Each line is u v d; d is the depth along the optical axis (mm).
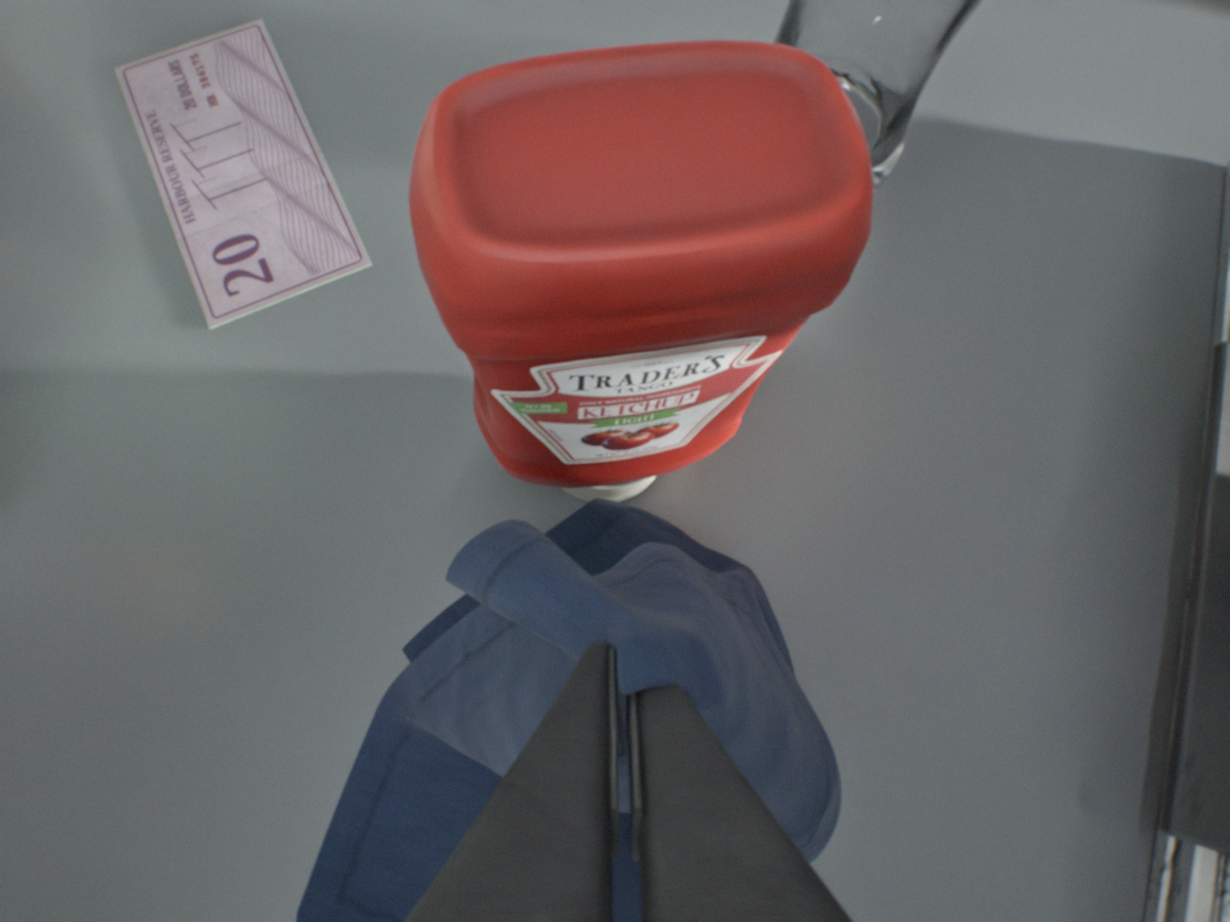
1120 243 326
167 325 286
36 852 232
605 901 89
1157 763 262
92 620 253
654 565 173
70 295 287
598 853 94
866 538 279
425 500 273
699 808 99
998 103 344
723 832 95
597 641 132
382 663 256
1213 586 255
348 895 234
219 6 331
